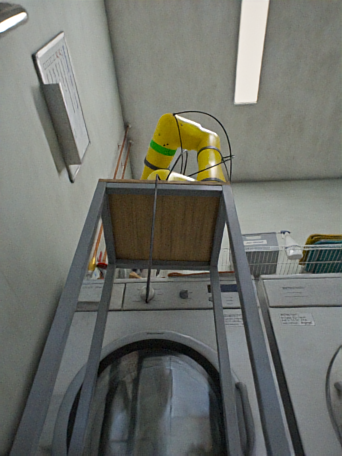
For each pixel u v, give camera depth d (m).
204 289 1.135
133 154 2.832
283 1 2.075
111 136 2.169
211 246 1.024
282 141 2.719
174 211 0.933
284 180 2.973
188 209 0.927
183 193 0.860
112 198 0.906
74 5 1.487
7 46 0.895
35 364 0.994
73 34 1.457
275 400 0.463
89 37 1.715
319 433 0.795
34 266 1.009
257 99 2.490
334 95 2.458
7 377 0.840
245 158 2.834
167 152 1.405
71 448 0.671
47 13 1.177
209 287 1.140
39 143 1.073
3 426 0.818
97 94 1.840
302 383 0.883
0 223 0.831
